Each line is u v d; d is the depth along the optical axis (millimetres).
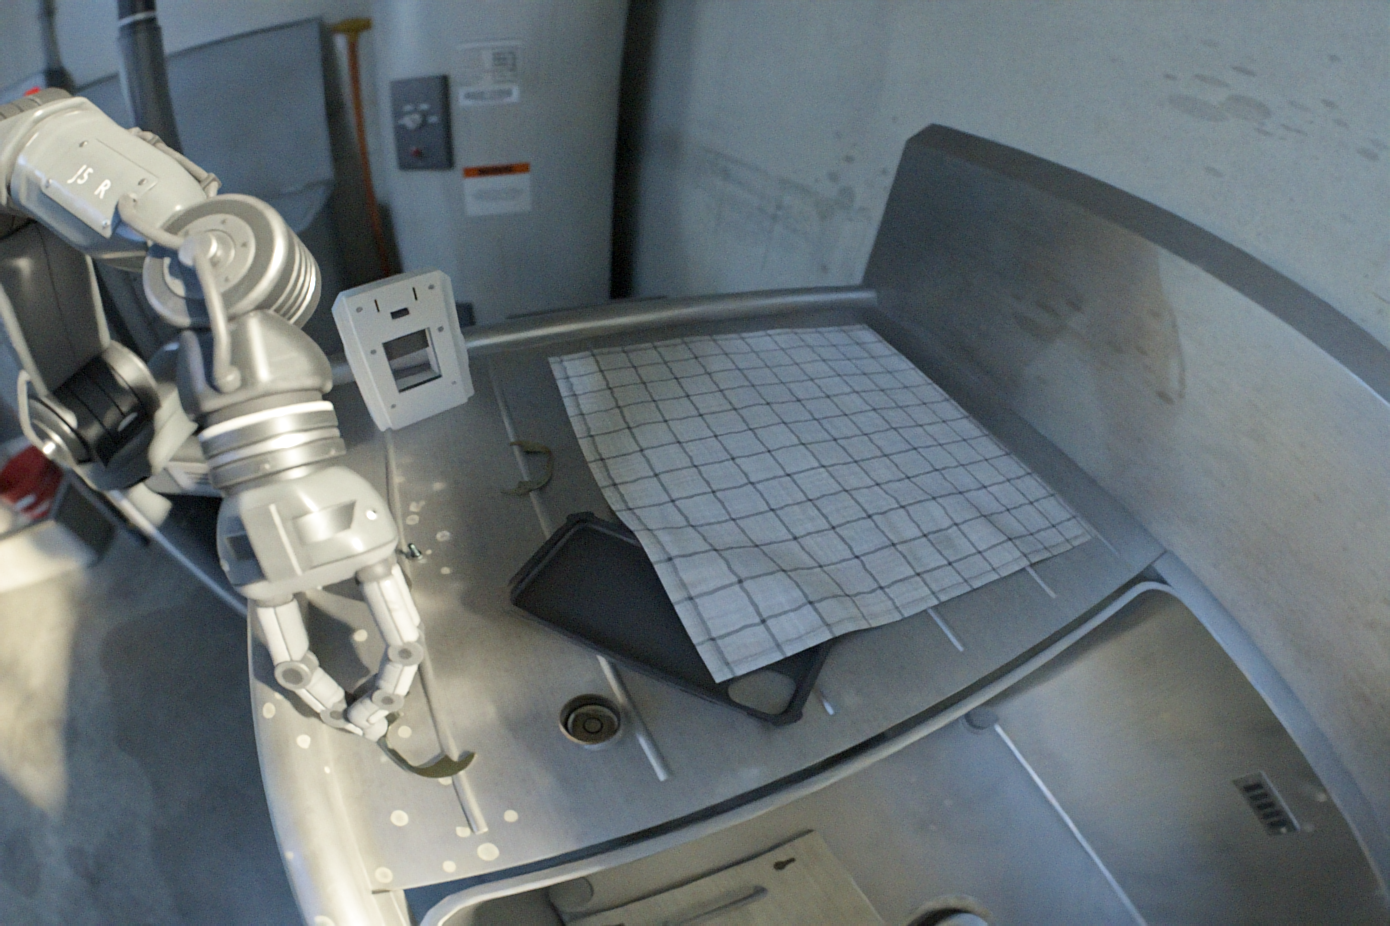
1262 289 247
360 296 279
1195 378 312
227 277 138
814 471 381
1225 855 265
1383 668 191
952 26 380
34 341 169
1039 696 479
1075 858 411
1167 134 276
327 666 233
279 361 159
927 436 429
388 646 213
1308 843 195
